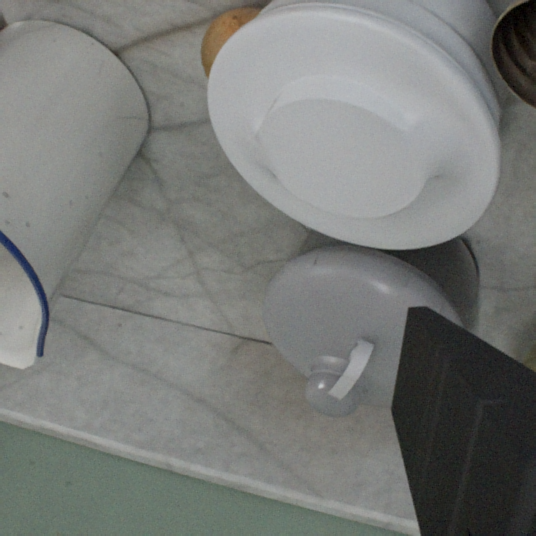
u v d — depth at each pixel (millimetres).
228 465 690
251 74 454
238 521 681
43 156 556
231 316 744
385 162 446
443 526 85
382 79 429
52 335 777
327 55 431
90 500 705
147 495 702
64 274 577
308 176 469
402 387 94
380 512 654
